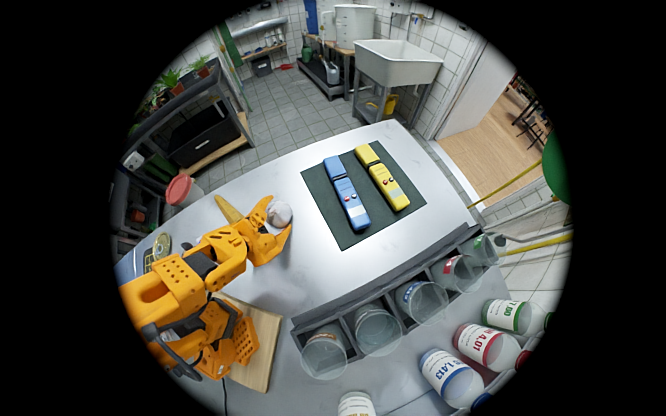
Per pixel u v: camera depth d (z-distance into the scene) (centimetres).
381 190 30.2
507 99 213.5
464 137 156.4
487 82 84.9
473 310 23.6
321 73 168.9
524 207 80.2
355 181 31.7
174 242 28.2
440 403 14.8
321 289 25.8
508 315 16.9
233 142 138.1
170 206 130.8
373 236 28.6
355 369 21.3
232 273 14.3
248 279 26.2
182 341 9.2
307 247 28.1
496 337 14.5
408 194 30.8
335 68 147.6
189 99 74.4
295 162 33.9
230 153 149.1
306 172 32.5
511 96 224.8
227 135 129.0
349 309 21.2
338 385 20.3
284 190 31.7
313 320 22.5
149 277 8.3
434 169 33.3
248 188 32.0
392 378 20.5
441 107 112.8
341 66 177.3
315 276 26.5
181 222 29.7
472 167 141.9
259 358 20.3
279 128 158.0
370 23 92.9
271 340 21.5
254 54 163.5
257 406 17.9
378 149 34.4
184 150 112.0
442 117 121.5
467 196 130.7
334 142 35.6
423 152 34.8
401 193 28.3
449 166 141.0
